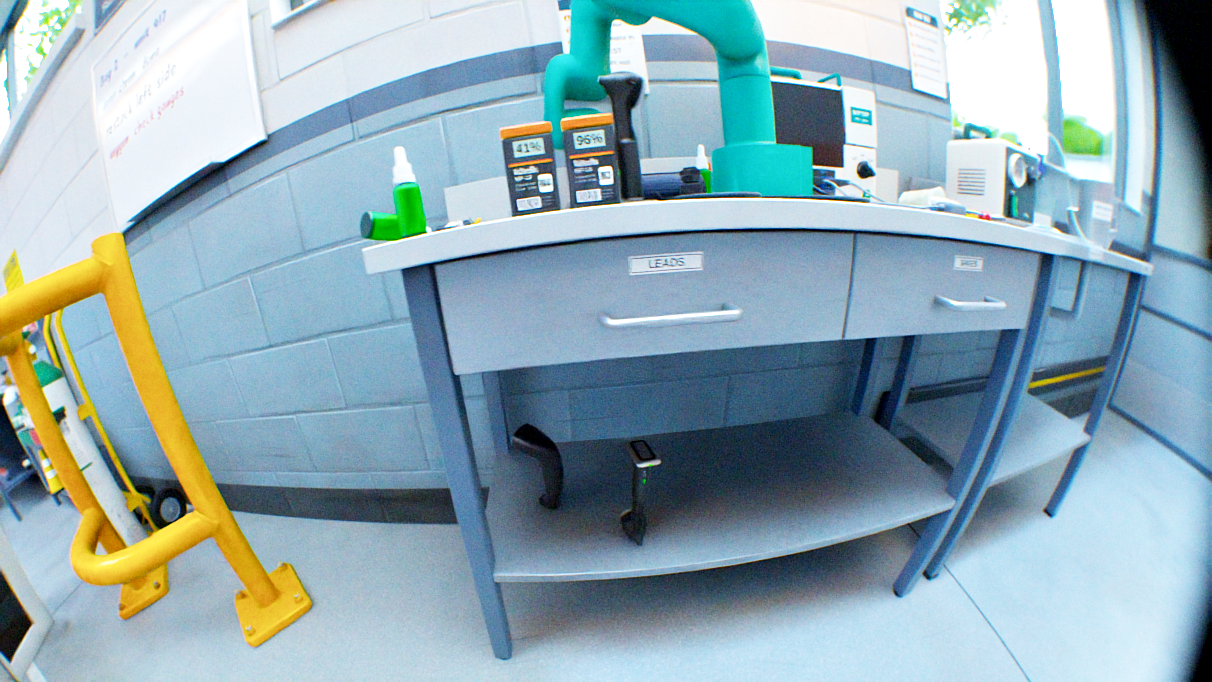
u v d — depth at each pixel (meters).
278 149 0.761
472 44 0.618
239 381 1.084
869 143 0.400
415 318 0.430
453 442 0.496
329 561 1.096
